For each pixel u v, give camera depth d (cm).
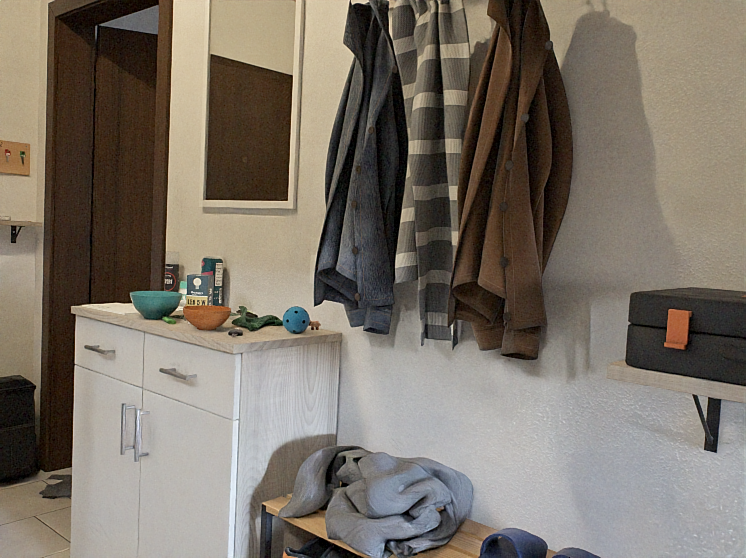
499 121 135.8
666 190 127.8
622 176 133.2
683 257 125.9
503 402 151.3
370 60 159.8
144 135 316.4
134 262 318.9
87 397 205.1
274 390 166.6
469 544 143.3
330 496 156.3
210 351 163.7
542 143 133.6
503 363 151.2
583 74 138.2
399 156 166.3
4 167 297.5
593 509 138.0
